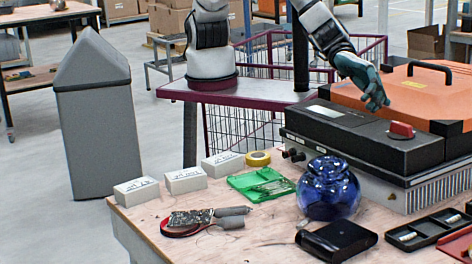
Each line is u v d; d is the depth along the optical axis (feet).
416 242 3.531
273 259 3.558
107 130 10.271
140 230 4.001
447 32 12.156
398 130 4.011
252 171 4.684
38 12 13.960
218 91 6.190
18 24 13.101
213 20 6.021
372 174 4.052
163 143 13.005
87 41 9.756
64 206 10.485
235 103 5.977
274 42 17.098
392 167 3.920
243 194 4.354
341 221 3.720
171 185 4.416
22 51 23.386
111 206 4.429
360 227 3.637
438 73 4.836
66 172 11.890
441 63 5.089
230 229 3.924
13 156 12.917
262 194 4.309
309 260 3.523
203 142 12.892
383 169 3.978
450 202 4.068
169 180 4.432
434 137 3.969
